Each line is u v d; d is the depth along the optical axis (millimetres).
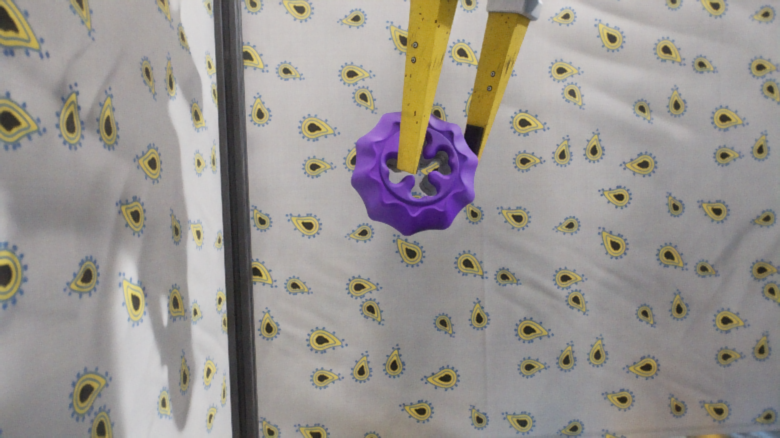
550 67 457
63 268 201
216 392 393
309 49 443
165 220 304
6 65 172
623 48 461
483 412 464
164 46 312
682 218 469
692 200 470
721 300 475
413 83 270
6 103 172
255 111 442
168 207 310
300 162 446
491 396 464
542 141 459
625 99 462
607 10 459
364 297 454
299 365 452
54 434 191
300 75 443
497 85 309
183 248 332
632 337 470
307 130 445
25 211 179
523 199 460
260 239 446
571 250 464
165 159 307
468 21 451
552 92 458
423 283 456
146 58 285
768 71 470
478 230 458
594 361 469
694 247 471
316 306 451
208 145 393
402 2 447
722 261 473
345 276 452
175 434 308
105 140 237
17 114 177
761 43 469
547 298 464
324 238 450
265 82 442
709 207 471
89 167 222
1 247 167
